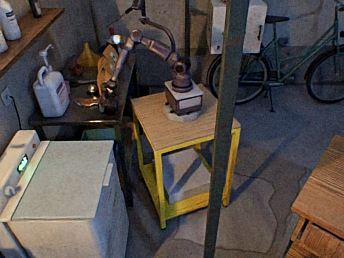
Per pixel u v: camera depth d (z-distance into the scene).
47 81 1.579
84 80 2.045
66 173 1.375
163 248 1.940
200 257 1.886
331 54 2.873
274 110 3.166
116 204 1.624
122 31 3.177
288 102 3.284
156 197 2.085
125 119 2.716
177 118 1.716
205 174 2.114
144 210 2.180
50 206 1.228
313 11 3.043
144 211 2.173
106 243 1.387
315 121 2.997
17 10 1.610
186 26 3.063
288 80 3.562
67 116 1.706
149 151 2.690
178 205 2.027
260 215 2.125
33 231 1.239
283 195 2.263
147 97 1.956
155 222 2.097
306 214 0.993
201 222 2.089
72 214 1.194
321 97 3.204
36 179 1.349
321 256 1.045
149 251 1.925
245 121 3.021
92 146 1.522
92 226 1.232
